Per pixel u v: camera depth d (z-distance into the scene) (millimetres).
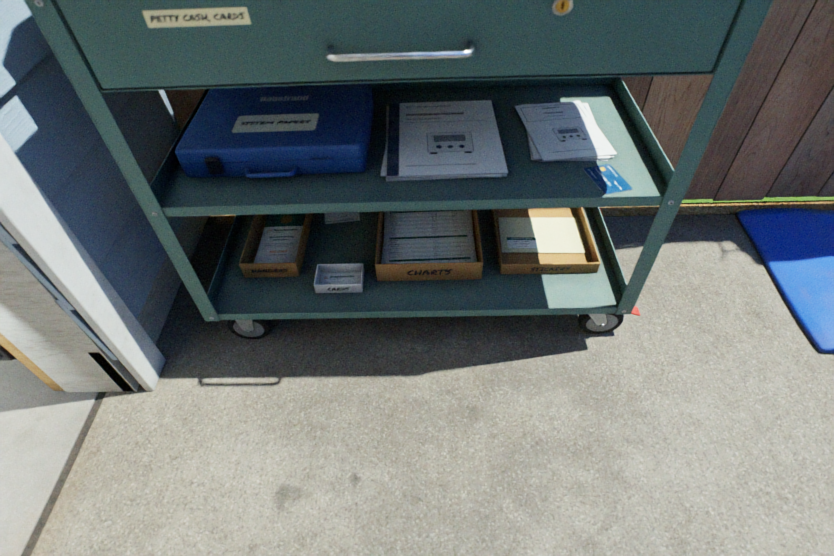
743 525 965
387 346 1271
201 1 661
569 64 723
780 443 1071
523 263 1265
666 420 1114
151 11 670
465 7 666
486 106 1147
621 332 1277
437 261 1274
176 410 1167
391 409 1154
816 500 992
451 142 1054
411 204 921
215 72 733
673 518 978
